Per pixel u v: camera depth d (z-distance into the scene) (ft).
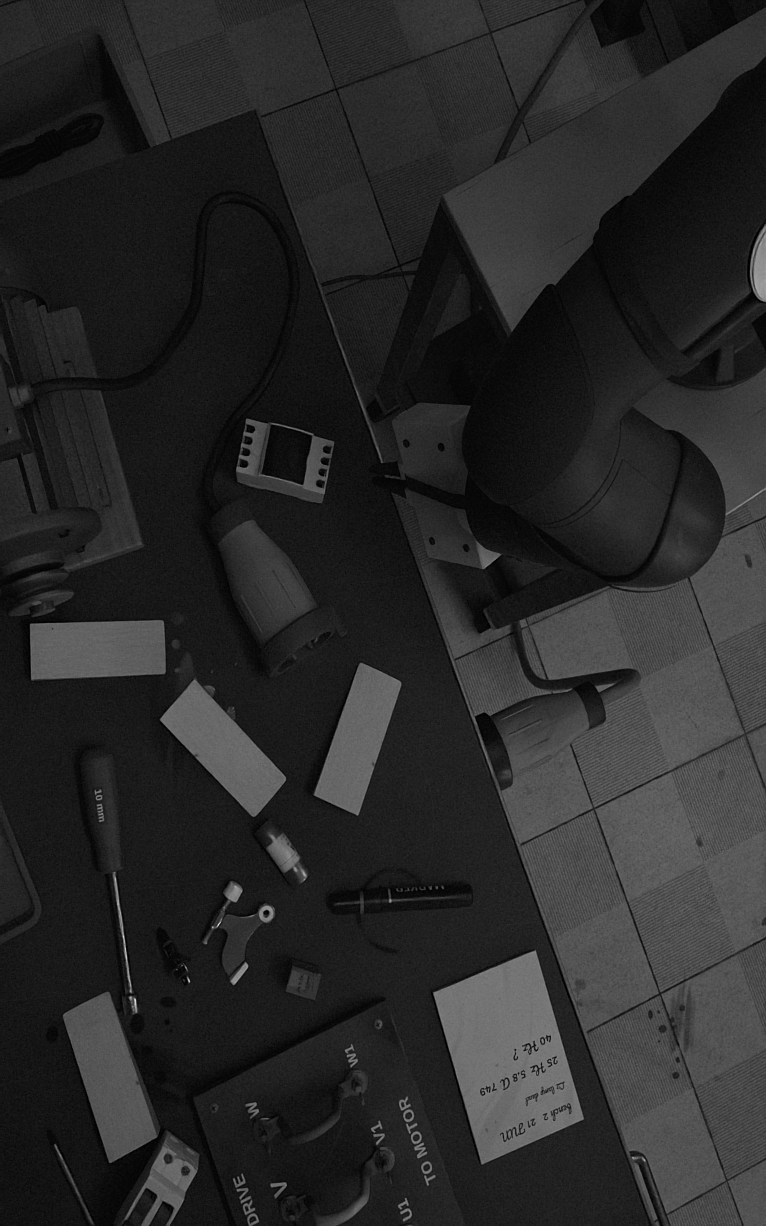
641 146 3.760
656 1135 5.999
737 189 1.629
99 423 3.241
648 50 6.496
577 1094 3.340
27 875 3.107
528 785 6.059
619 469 2.002
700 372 3.688
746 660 6.278
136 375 3.020
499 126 6.338
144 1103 3.115
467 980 3.305
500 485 1.981
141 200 3.382
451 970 3.320
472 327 5.473
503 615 5.524
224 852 3.262
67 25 6.059
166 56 6.117
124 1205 3.086
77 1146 3.145
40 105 5.805
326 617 3.163
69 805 3.215
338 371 3.420
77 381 2.760
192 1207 3.172
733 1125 6.058
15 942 3.166
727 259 1.663
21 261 2.908
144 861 3.230
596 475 1.966
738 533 6.332
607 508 2.034
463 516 2.598
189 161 3.411
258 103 6.164
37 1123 3.136
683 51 6.524
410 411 2.727
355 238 6.175
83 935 3.192
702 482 2.163
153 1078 3.186
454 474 2.627
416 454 2.702
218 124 3.432
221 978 3.232
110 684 3.257
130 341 3.344
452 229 3.709
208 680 3.295
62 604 3.257
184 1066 3.200
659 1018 6.051
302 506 3.372
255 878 3.267
